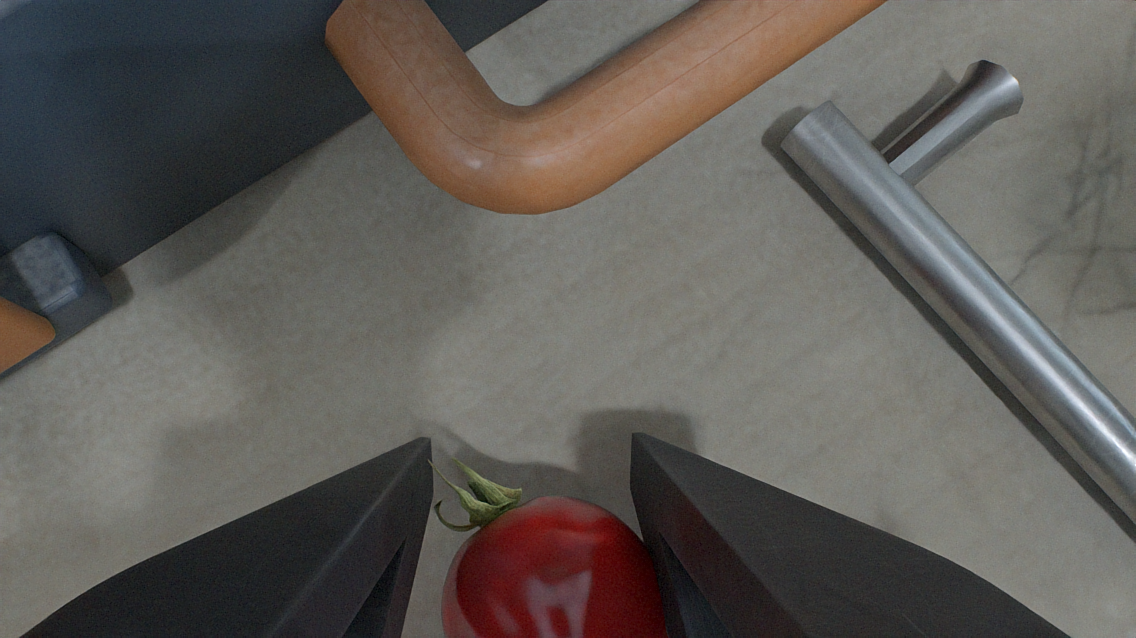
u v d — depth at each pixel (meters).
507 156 0.131
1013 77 0.162
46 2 0.103
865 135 0.174
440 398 0.161
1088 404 0.150
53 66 0.112
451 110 0.132
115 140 0.131
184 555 0.093
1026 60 0.179
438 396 0.161
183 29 0.120
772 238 0.169
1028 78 0.178
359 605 0.105
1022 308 0.154
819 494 0.159
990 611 0.079
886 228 0.158
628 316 0.165
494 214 0.168
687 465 0.124
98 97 0.121
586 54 0.176
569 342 0.164
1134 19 0.182
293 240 0.166
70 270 0.137
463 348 0.163
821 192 0.171
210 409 0.159
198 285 0.164
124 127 0.130
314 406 0.160
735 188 0.171
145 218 0.152
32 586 0.152
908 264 0.158
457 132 0.131
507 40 0.176
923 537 0.158
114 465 0.156
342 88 0.156
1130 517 0.153
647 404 0.162
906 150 0.160
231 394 0.160
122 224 0.150
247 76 0.137
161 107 0.131
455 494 0.157
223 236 0.166
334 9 0.136
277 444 0.158
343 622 0.098
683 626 0.118
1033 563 0.158
